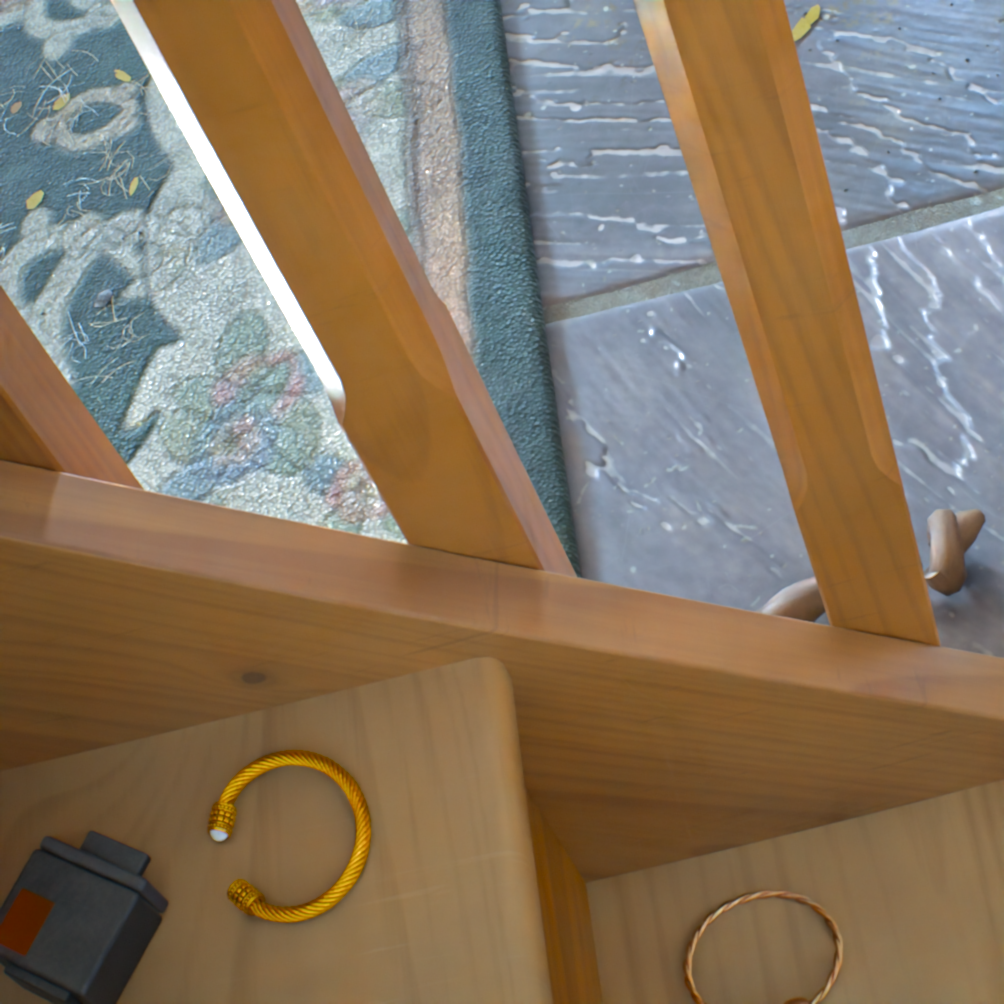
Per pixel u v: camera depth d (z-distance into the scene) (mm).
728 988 859
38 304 1747
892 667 834
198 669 733
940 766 871
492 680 748
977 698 848
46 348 1713
